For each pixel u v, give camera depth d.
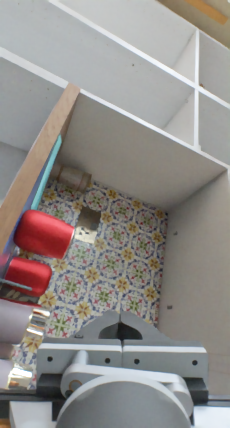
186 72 1.176
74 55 0.971
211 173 0.857
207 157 0.800
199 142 1.209
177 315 0.777
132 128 0.762
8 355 0.586
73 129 0.816
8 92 0.720
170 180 0.935
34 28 0.917
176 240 0.961
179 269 0.866
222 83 1.504
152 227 1.047
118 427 0.070
